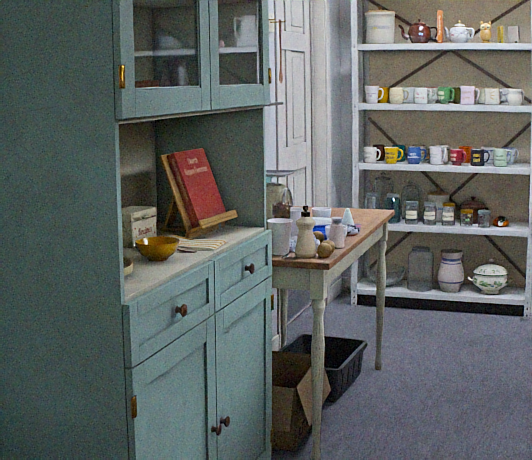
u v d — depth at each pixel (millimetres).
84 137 1818
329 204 4983
